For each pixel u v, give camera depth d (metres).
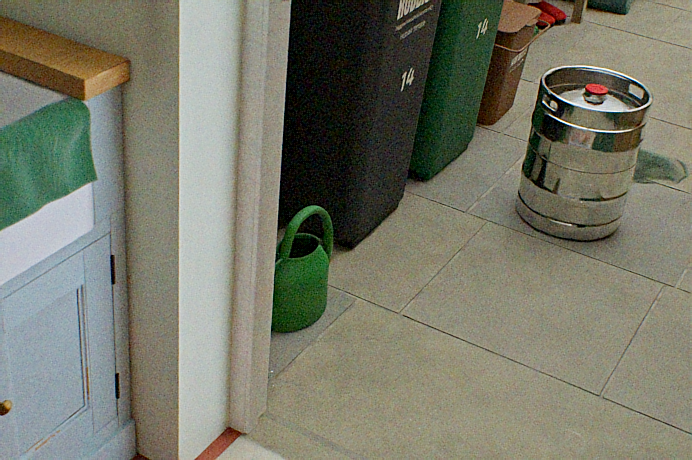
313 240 2.659
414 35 2.779
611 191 3.058
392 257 2.975
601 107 3.005
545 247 3.094
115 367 2.063
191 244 1.918
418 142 3.290
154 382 2.094
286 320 2.610
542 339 2.703
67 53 1.735
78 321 1.916
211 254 1.996
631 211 3.329
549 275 2.966
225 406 2.275
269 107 1.895
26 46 1.745
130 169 1.861
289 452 2.265
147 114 1.781
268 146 1.941
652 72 4.366
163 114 1.761
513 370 2.585
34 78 1.712
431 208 3.233
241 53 1.848
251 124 1.910
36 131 1.593
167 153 1.796
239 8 1.794
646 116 2.984
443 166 3.452
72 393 1.978
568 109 2.940
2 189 1.570
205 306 2.044
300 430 2.330
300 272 2.567
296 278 2.563
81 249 1.838
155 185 1.846
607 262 3.055
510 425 2.411
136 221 1.913
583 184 3.030
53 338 1.867
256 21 1.804
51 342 1.865
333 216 2.921
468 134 3.516
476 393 2.497
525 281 2.929
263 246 2.061
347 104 2.713
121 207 1.896
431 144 3.282
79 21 1.769
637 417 2.475
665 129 3.888
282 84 1.933
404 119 2.946
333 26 2.621
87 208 1.783
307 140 2.838
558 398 2.508
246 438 2.291
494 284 2.902
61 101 1.662
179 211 1.844
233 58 1.830
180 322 1.979
